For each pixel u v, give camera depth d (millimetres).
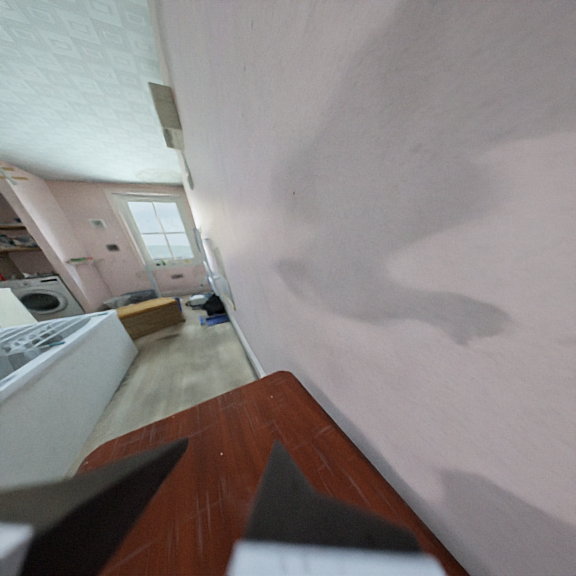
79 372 930
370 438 247
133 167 2268
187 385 1147
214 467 228
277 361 625
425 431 163
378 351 185
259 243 419
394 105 111
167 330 2009
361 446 276
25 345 953
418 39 94
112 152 1916
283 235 298
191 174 1327
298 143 199
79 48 960
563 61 64
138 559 163
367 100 124
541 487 103
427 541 161
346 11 119
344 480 206
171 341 1746
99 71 1085
